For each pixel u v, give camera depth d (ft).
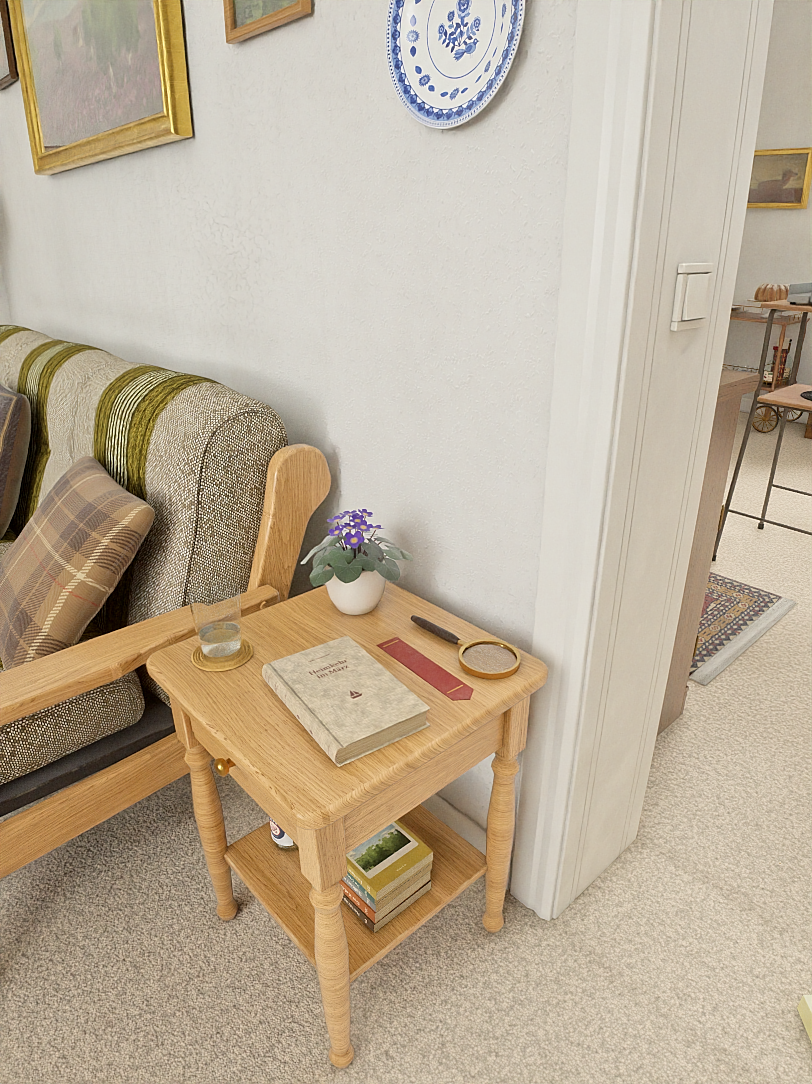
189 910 4.066
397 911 3.433
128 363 4.927
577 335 2.734
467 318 3.203
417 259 3.330
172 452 3.874
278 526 4.097
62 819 3.618
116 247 5.934
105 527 3.699
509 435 3.218
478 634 3.462
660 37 2.218
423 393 3.569
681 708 5.655
